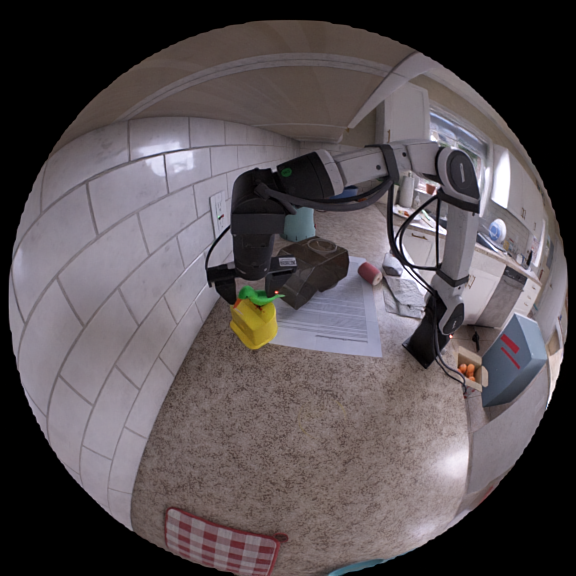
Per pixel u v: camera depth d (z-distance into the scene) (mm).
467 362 1081
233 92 151
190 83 88
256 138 549
